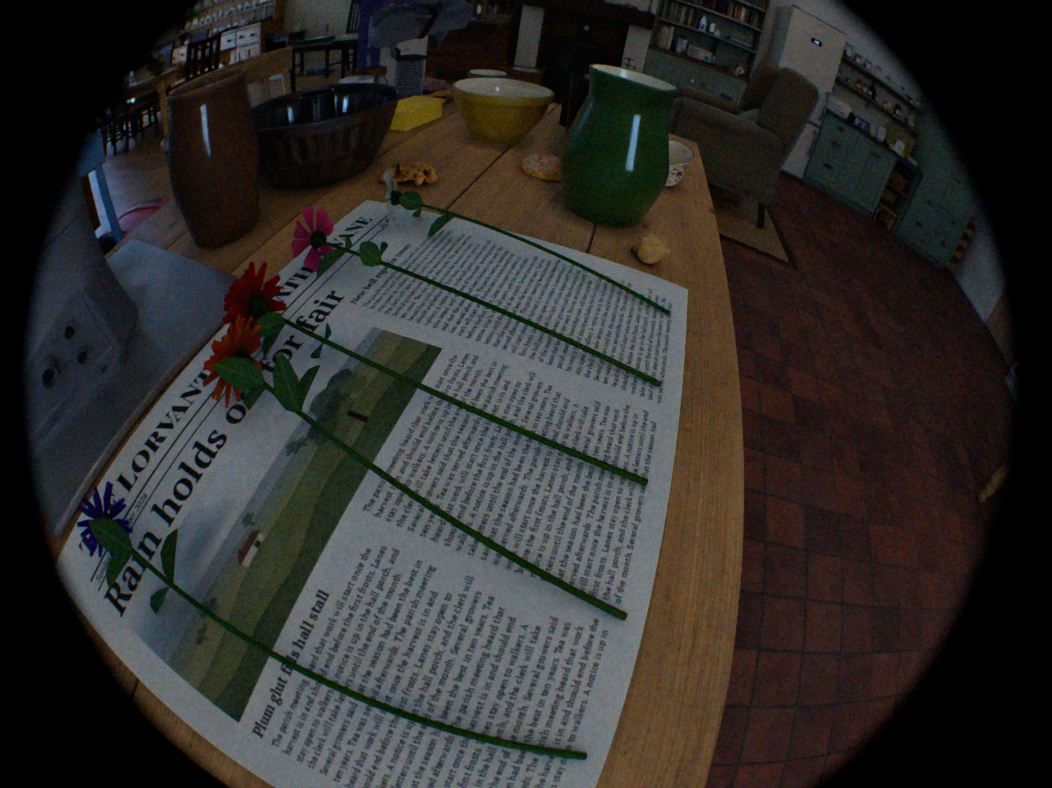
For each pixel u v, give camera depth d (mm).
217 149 341
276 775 141
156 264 388
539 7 3341
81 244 226
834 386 1580
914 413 1569
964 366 2045
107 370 273
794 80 1722
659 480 306
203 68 2660
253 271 300
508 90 709
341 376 328
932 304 2573
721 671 219
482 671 209
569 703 201
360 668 199
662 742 188
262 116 527
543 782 167
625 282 454
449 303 395
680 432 340
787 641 894
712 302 464
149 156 2618
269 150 453
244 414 292
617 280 454
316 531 247
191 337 325
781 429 1381
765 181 2213
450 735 182
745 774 648
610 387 354
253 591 213
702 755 180
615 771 176
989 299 2791
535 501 283
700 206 643
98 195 2148
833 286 2187
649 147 450
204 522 232
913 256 3312
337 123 450
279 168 484
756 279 2015
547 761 176
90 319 253
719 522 291
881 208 3686
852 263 2531
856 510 1184
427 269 425
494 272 434
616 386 356
